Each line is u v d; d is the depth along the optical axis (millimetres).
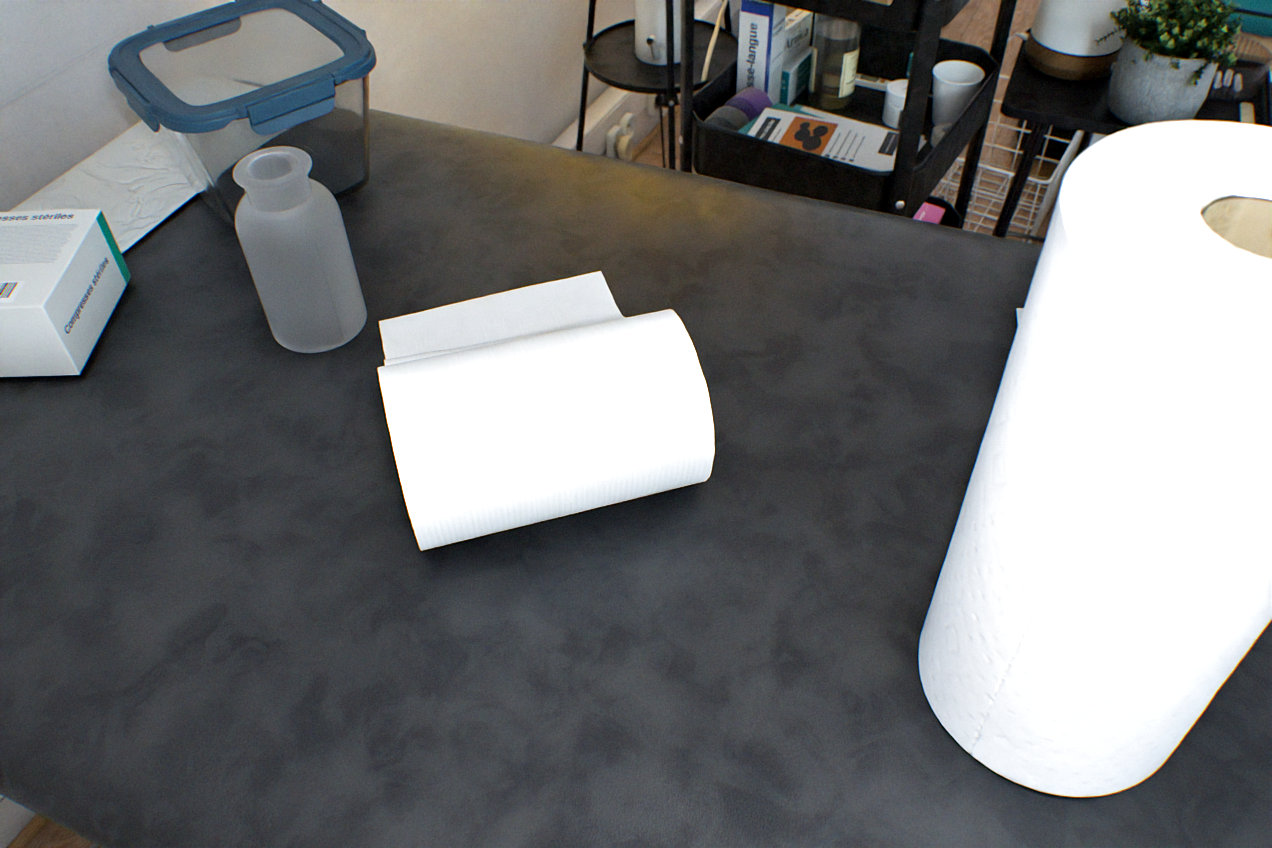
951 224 1719
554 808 486
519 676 534
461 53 1653
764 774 493
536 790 492
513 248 801
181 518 617
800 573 575
